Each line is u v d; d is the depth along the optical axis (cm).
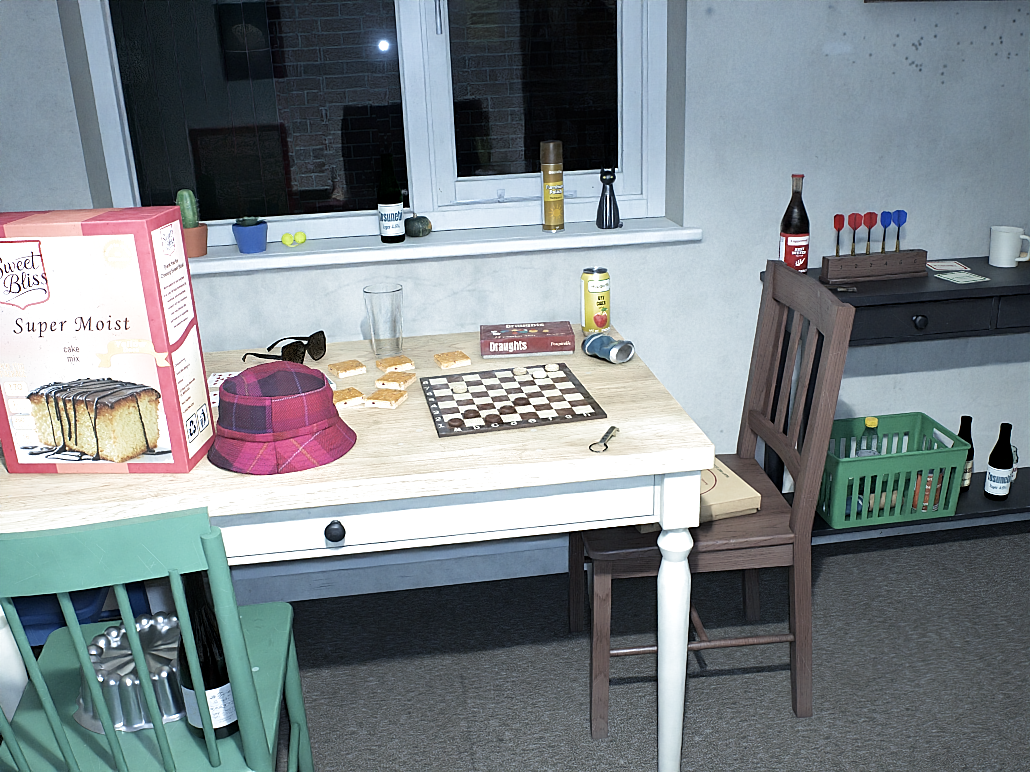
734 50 220.7
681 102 226.0
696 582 253.1
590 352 195.5
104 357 144.4
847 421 253.5
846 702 204.7
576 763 190.9
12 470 152.7
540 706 208.0
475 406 171.5
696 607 242.0
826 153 232.2
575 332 215.3
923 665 215.3
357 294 228.0
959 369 258.0
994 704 201.4
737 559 186.8
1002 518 275.5
